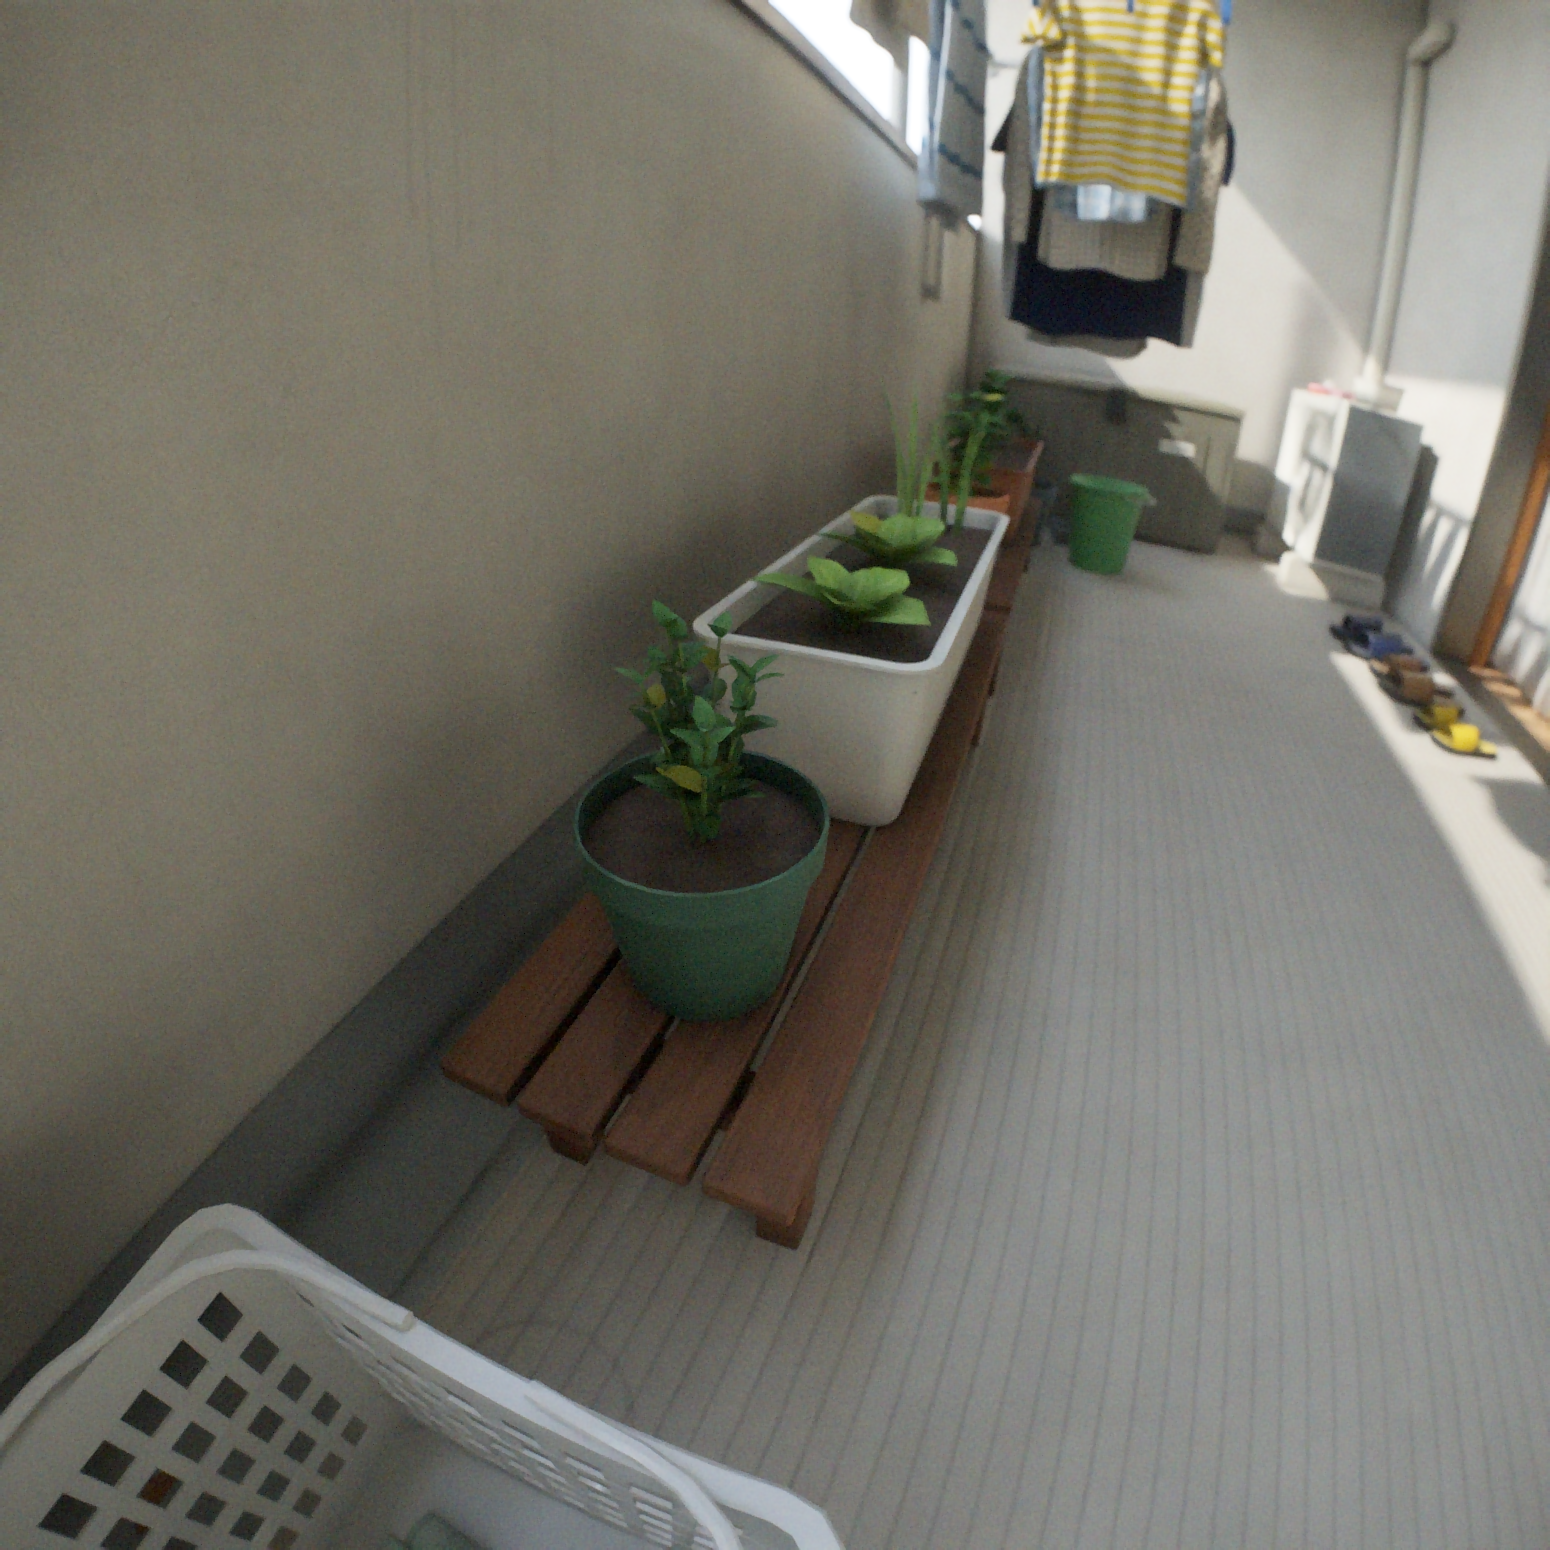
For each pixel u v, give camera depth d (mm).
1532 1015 710
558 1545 356
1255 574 2374
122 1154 389
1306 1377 427
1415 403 1992
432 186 460
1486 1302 437
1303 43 1752
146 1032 408
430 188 460
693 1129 444
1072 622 1801
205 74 270
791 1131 444
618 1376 468
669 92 677
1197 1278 517
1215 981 810
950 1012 786
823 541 936
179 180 290
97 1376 211
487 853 759
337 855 563
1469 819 1098
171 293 316
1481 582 1664
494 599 683
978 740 1257
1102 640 1709
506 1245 553
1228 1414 416
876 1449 426
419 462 549
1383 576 2058
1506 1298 433
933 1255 558
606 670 905
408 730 615
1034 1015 779
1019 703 1406
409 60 389
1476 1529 288
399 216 445
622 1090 473
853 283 1409
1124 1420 426
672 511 963
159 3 225
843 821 722
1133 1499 375
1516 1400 357
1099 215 1240
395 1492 369
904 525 875
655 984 496
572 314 667
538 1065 494
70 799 341
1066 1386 455
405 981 665
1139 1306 504
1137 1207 581
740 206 904
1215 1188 588
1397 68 1646
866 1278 543
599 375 738
